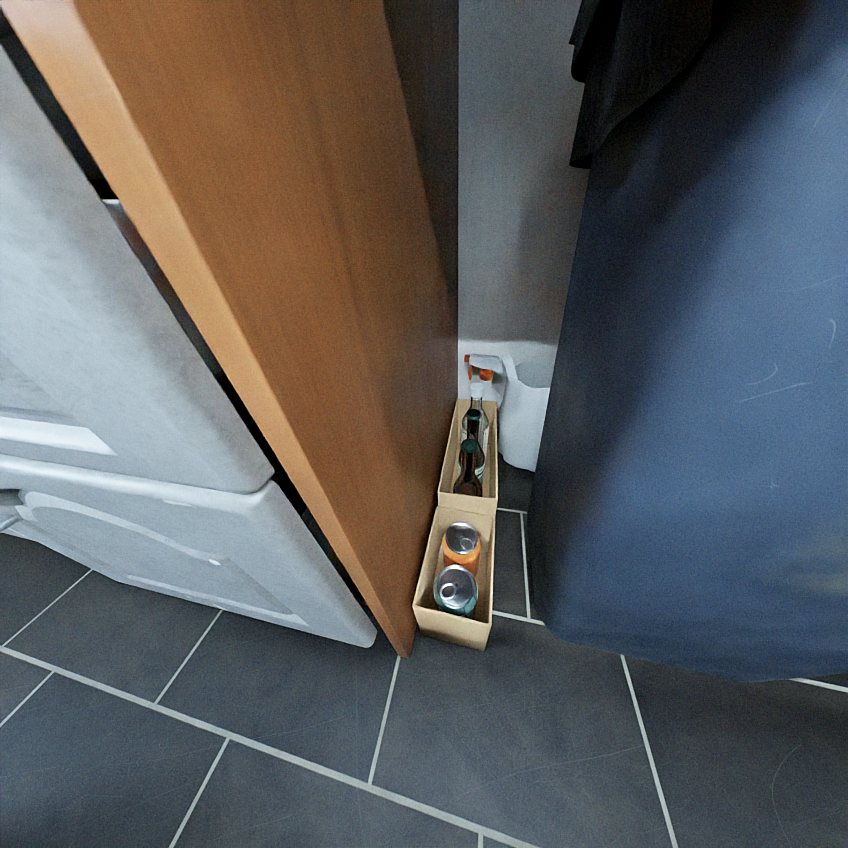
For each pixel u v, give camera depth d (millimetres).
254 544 150
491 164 461
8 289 70
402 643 342
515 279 562
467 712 348
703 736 323
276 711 357
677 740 321
